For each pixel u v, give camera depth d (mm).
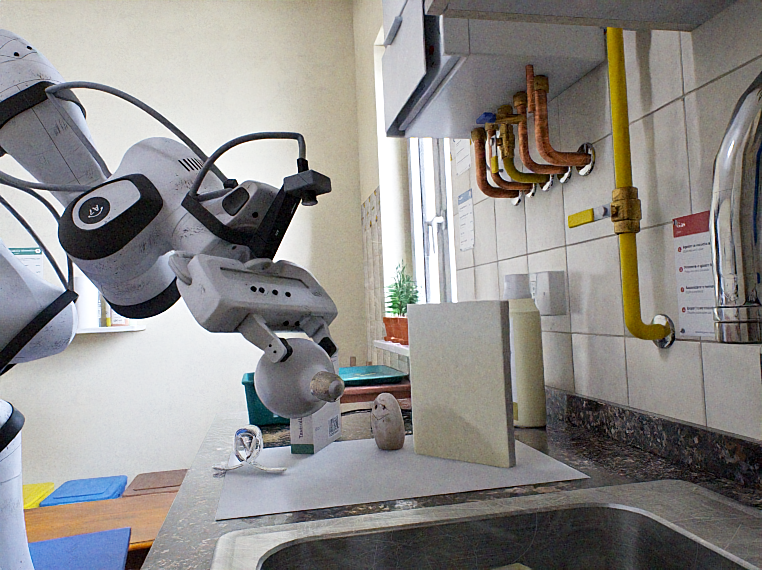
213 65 2917
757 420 621
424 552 545
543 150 903
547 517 573
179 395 2805
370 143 2717
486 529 559
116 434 2739
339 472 737
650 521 546
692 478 653
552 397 1024
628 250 748
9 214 2696
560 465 724
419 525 548
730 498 573
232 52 2940
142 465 2755
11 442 712
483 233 1365
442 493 636
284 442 925
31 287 749
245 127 2933
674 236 733
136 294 656
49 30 2771
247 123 2936
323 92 3023
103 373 2742
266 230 595
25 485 2564
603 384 900
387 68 1141
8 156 2708
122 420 2748
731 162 265
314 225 2978
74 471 2695
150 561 495
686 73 704
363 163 2919
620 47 759
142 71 2847
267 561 494
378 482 687
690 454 694
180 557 501
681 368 730
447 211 2008
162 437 2780
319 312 635
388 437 833
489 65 861
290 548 517
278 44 2989
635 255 749
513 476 687
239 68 2943
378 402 852
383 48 2569
